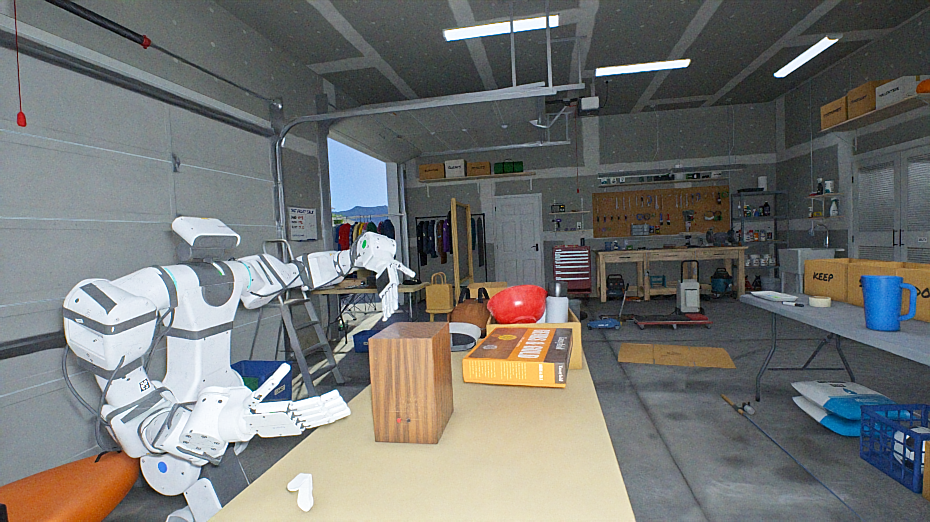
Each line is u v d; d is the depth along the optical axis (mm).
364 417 1154
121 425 865
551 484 799
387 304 1219
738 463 2090
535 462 882
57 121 2291
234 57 3794
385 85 5758
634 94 6596
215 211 3449
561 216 7996
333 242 5279
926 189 4306
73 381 2328
